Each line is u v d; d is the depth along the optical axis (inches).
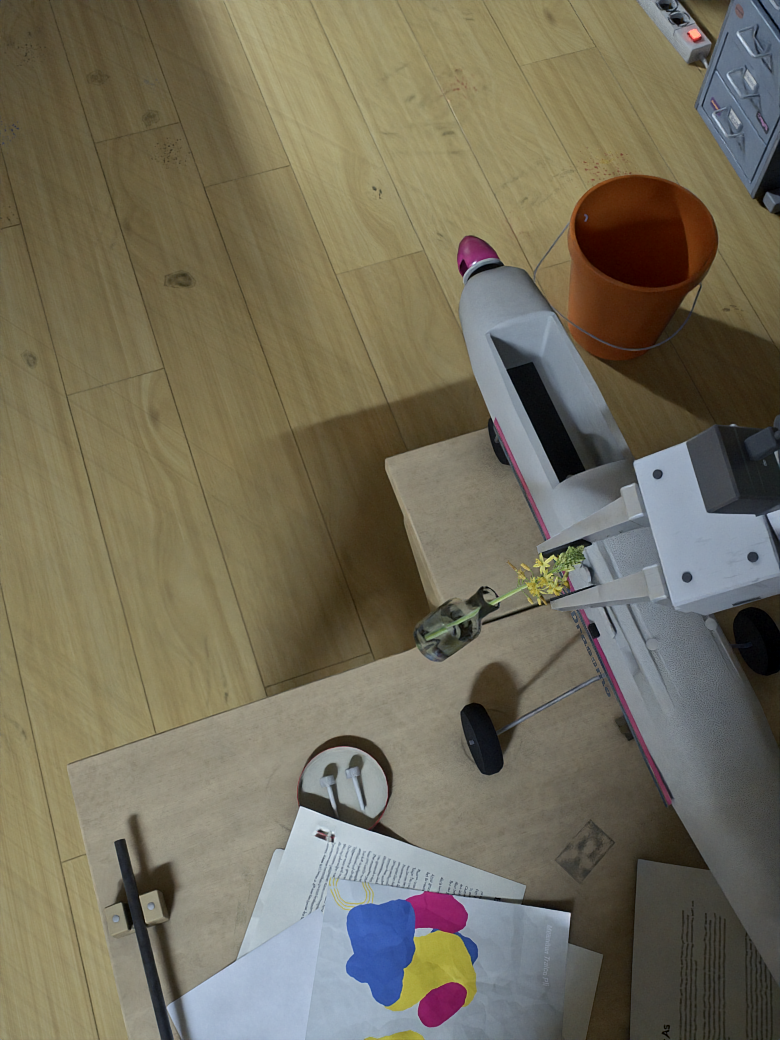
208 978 36.09
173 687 72.65
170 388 82.62
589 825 38.36
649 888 37.43
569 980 36.17
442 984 36.01
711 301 86.71
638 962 36.40
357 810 38.43
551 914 36.82
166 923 36.80
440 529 43.27
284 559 76.73
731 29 85.38
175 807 38.44
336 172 91.91
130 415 81.54
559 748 39.51
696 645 32.15
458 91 96.04
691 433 81.51
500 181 91.71
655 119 94.92
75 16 99.39
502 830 38.25
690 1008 35.82
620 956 36.54
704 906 37.22
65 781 69.92
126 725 71.53
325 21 99.54
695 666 31.87
